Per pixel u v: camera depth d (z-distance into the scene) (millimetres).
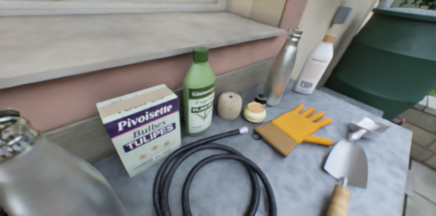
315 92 676
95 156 341
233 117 480
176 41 344
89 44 283
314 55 566
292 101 606
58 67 215
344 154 405
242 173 355
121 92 314
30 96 230
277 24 571
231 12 710
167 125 316
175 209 289
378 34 1003
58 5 392
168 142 347
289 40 447
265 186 317
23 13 364
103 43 293
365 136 462
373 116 567
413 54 898
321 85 1748
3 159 103
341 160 393
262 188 331
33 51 241
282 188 334
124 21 417
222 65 469
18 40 264
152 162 347
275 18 569
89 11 434
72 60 234
